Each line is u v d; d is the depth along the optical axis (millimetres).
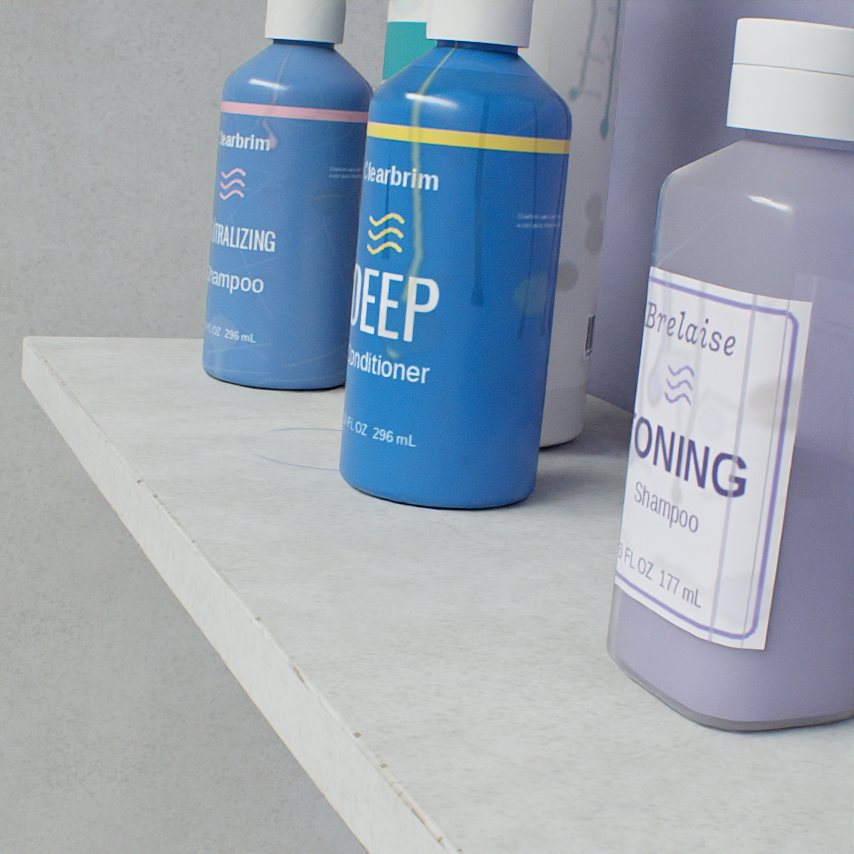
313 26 610
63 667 815
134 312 787
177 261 790
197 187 785
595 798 285
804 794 293
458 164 450
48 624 807
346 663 342
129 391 600
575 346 559
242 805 871
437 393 464
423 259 458
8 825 822
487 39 457
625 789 290
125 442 520
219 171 624
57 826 833
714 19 594
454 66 456
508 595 399
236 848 876
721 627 316
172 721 844
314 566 408
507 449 474
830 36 303
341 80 608
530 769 296
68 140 755
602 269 678
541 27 522
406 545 434
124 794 843
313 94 601
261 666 360
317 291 620
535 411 482
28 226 758
